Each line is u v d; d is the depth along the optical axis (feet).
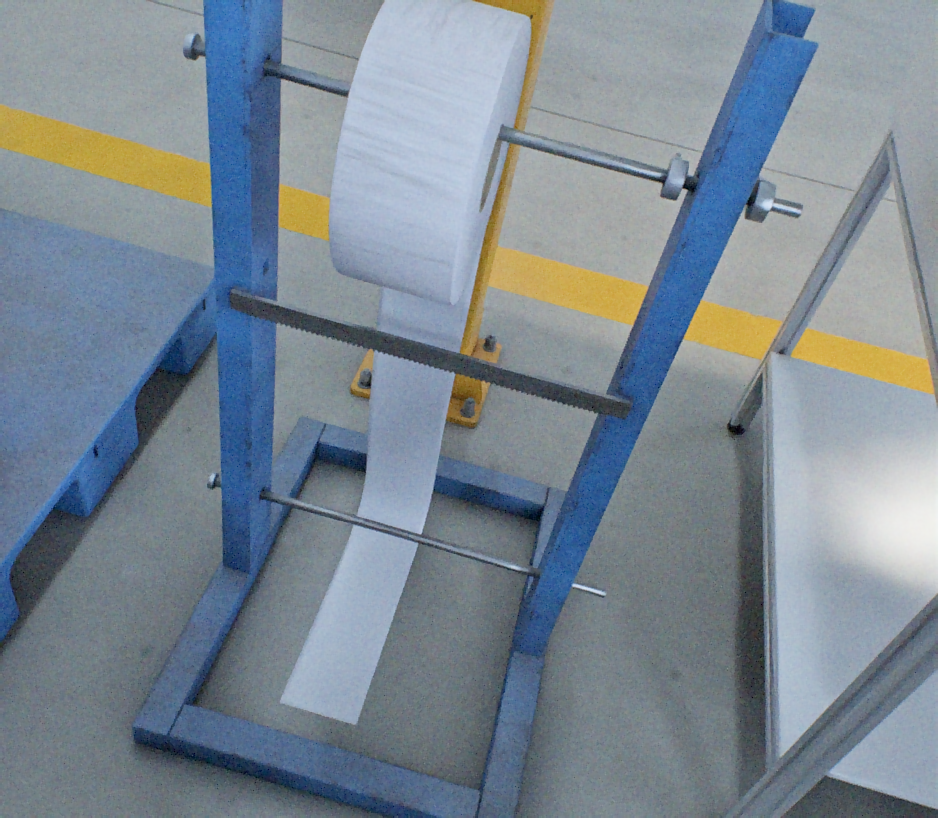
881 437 5.364
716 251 2.865
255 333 3.589
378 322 3.993
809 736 3.618
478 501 5.448
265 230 3.356
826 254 5.256
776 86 2.497
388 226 2.668
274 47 2.946
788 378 5.606
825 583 4.527
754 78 2.495
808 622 4.344
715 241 2.843
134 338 5.317
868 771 3.863
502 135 2.884
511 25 2.664
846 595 4.497
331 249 2.808
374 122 2.548
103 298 5.507
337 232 2.731
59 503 4.907
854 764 3.874
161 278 5.722
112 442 4.982
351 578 4.963
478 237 3.240
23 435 4.703
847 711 3.354
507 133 2.880
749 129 2.589
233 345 3.610
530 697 4.475
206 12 2.712
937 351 3.528
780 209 2.851
